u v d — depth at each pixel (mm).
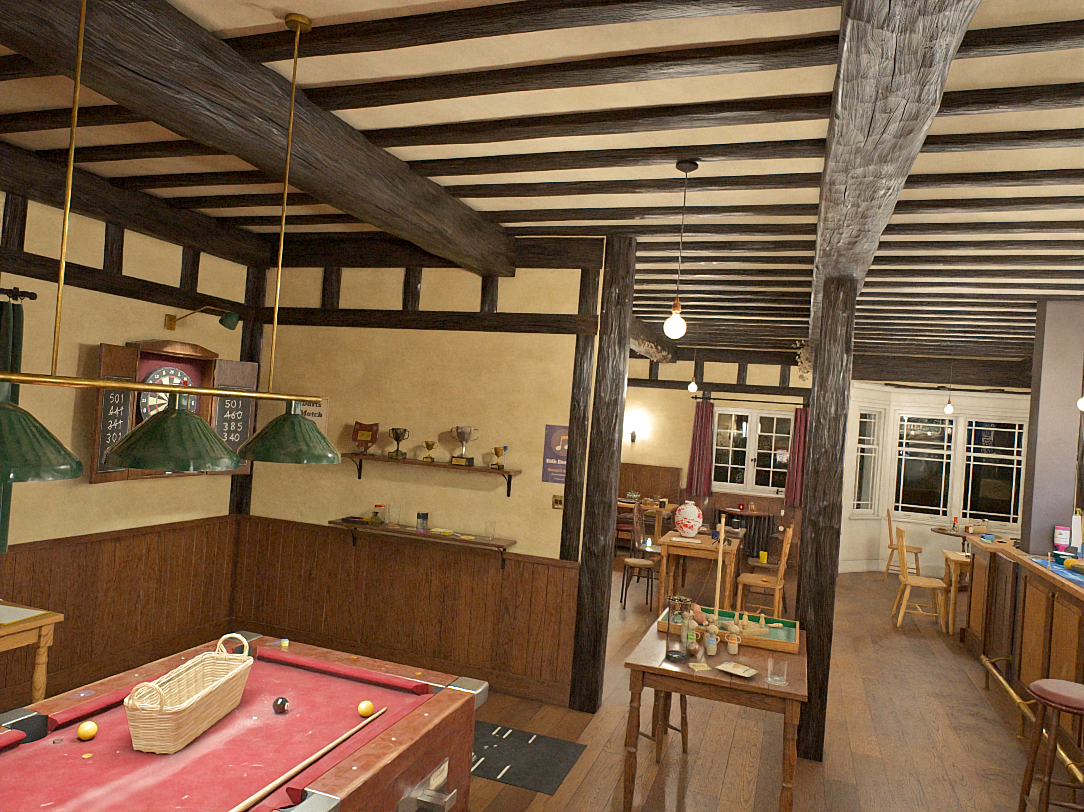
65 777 1894
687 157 3119
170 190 4391
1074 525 5539
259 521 5452
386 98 2745
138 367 4495
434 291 5042
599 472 4601
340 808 1814
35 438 1486
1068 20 1989
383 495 5123
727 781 3815
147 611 4806
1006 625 5730
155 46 2170
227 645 2849
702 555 6795
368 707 2380
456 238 4031
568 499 4665
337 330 5291
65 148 3744
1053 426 5423
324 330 5328
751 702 3246
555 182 3687
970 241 4170
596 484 4604
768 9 1974
